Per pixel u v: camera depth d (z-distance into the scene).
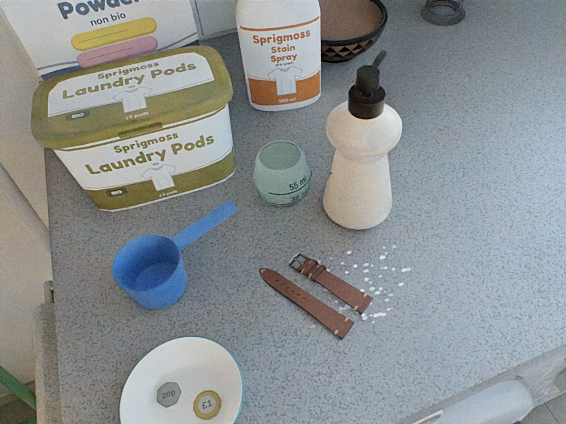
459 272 0.450
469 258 0.459
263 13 0.502
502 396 0.608
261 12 0.501
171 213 0.510
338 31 0.678
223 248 0.478
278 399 0.383
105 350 0.415
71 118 0.435
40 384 0.493
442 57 0.670
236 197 0.520
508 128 0.572
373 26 0.654
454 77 0.640
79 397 0.390
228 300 0.441
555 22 0.714
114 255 0.478
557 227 0.478
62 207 0.521
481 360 0.396
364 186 0.434
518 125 0.575
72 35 0.517
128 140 0.440
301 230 0.488
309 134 0.580
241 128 0.592
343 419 0.371
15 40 0.631
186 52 0.497
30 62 0.652
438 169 0.534
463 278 0.446
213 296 0.444
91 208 0.519
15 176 0.785
